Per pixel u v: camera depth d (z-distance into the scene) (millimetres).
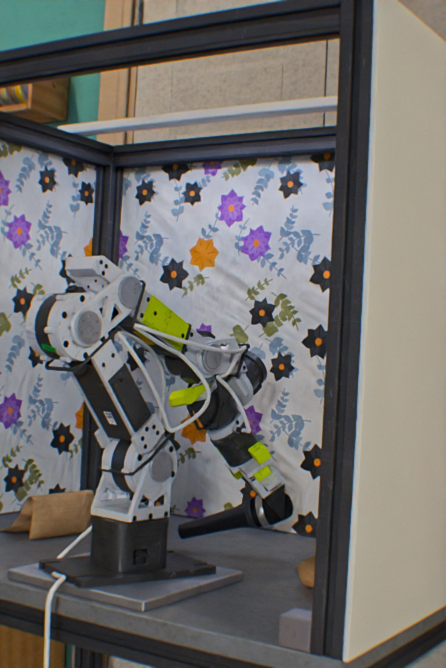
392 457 1071
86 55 1218
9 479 1760
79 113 2199
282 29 1065
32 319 1195
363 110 1010
